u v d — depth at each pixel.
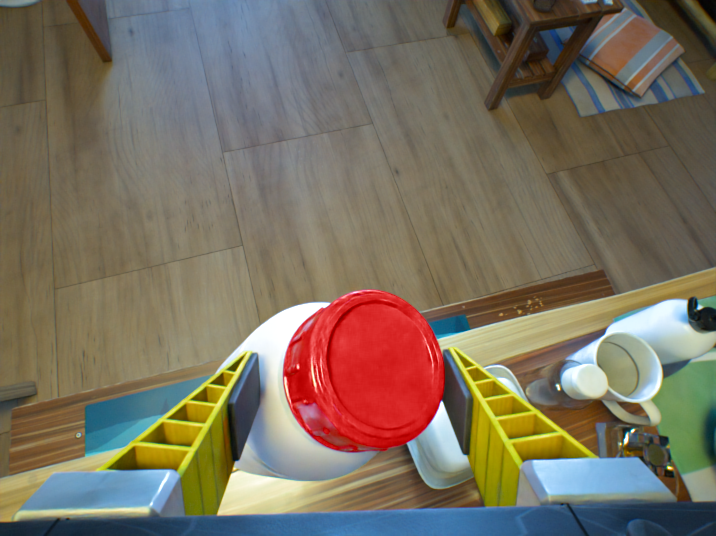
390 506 0.514
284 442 0.148
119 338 1.291
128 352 1.278
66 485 0.078
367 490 0.519
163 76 1.692
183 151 1.564
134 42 1.748
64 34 1.736
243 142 1.600
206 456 0.101
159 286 1.362
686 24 2.066
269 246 1.445
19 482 0.495
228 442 0.119
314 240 1.467
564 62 1.615
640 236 1.576
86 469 0.505
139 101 1.636
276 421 0.148
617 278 1.501
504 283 1.460
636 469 0.082
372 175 1.588
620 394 0.536
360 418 0.125
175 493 0.081
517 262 1.495
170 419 0.108
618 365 0.562
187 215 1.466
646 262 1.535
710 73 1.916
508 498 0.094
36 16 1.762
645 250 1.554
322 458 0.150
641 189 1.660
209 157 1.563
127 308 1.328
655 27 1.859
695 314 0.467
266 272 1.408
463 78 1.813
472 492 0.527
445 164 1.633
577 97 1.815
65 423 0.789
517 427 0.108
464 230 1.528
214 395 0.123
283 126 1.643
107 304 1.328
